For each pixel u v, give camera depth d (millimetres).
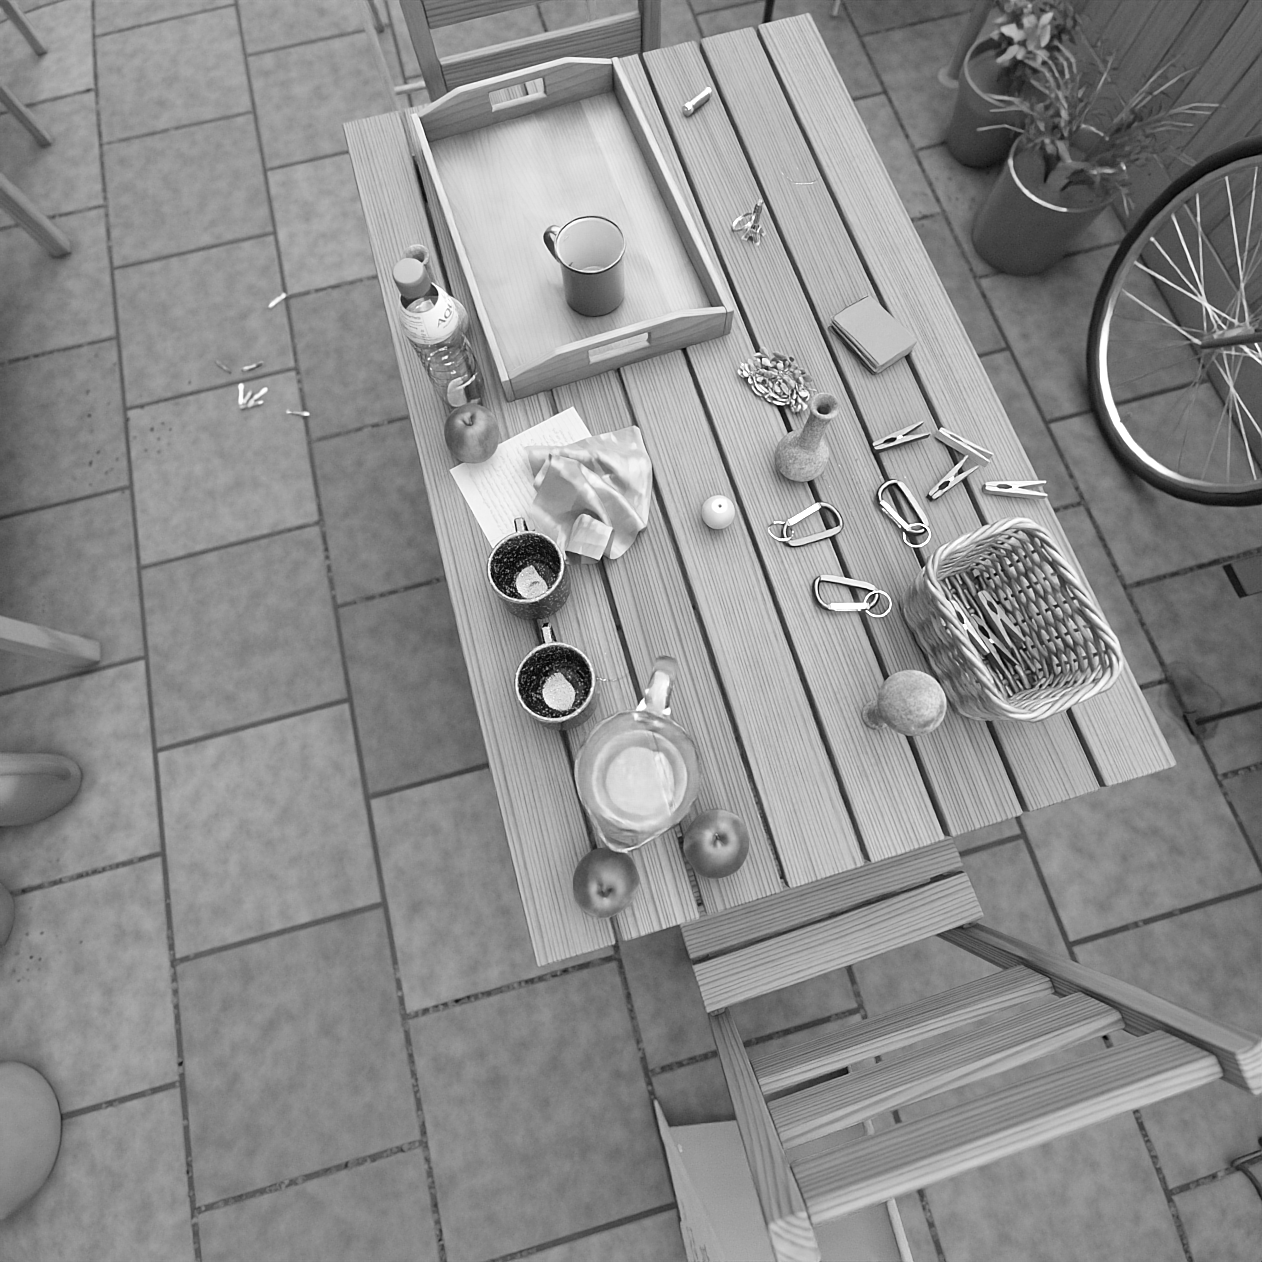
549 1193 1233
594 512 741
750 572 765
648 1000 1313
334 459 1626
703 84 953
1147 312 1691
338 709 1471
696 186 907
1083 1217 1208
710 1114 1260
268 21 2001
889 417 813
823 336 856
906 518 781
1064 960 745
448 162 914
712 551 773
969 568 762
